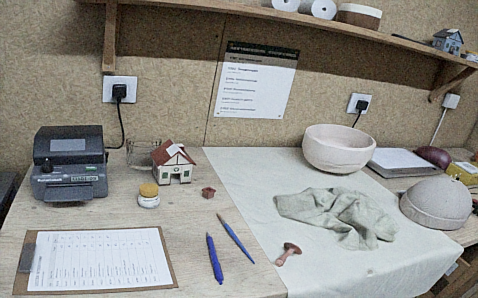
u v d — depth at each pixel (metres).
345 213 0.631
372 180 0.871
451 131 1.283
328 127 0.951
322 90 0.953
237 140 0.965
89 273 0.411
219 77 0.834
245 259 0.506
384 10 0.849
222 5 0.561
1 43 0.599
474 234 0.645
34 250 0.420
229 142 0.960
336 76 0.939
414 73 1.025
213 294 0.421
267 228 0.598
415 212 0.670
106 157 0.701
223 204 0.660
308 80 0.919
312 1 0.667
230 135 0.948
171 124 0.870
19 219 0.491
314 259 0.523
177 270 0.458
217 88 0.850
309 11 0.680
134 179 0.701
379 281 0.526
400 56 0.966
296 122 0.992
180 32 0.733
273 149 0.991
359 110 1.012
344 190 0.766
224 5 0.562
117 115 0.806
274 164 0.885
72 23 0.636
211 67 0.811
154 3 0.569
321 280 0.472
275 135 0.996
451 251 0.576
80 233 0.491
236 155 0.908
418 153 1.100
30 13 0.586
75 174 0.556
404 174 0.909
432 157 1.047
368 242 0.567
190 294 0.414
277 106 0.936
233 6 0.568
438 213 0.635
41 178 0.528
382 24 0.877
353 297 0.534
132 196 0.635
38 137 0.568
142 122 0.840
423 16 0.899
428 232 0.639
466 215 0.640
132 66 0.745
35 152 0.551
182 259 0.484
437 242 0.602
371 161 0.960
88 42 0.675
